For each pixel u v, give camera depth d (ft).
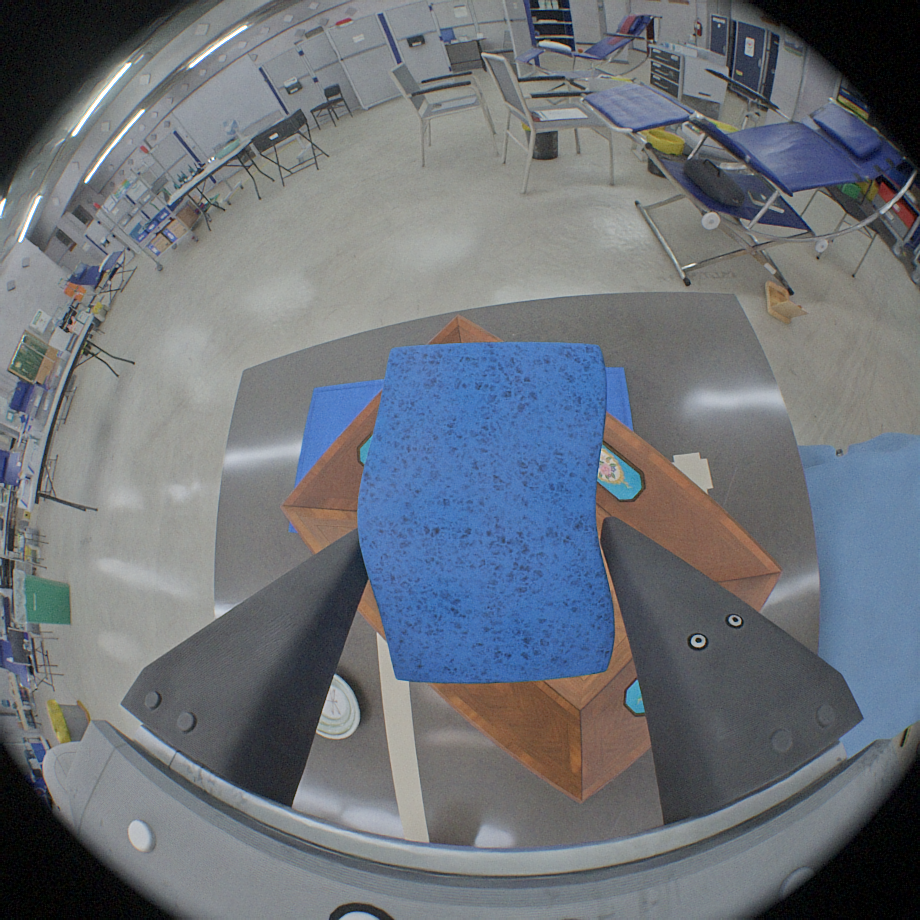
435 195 5.717
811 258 3.542
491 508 0.291
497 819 0.810
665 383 1.182
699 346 1.191
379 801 0.907
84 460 6.971
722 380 1.128
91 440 7.105
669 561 0.242
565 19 8.046
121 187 5.076
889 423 2.449
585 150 5.512
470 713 0.746
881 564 0.897
